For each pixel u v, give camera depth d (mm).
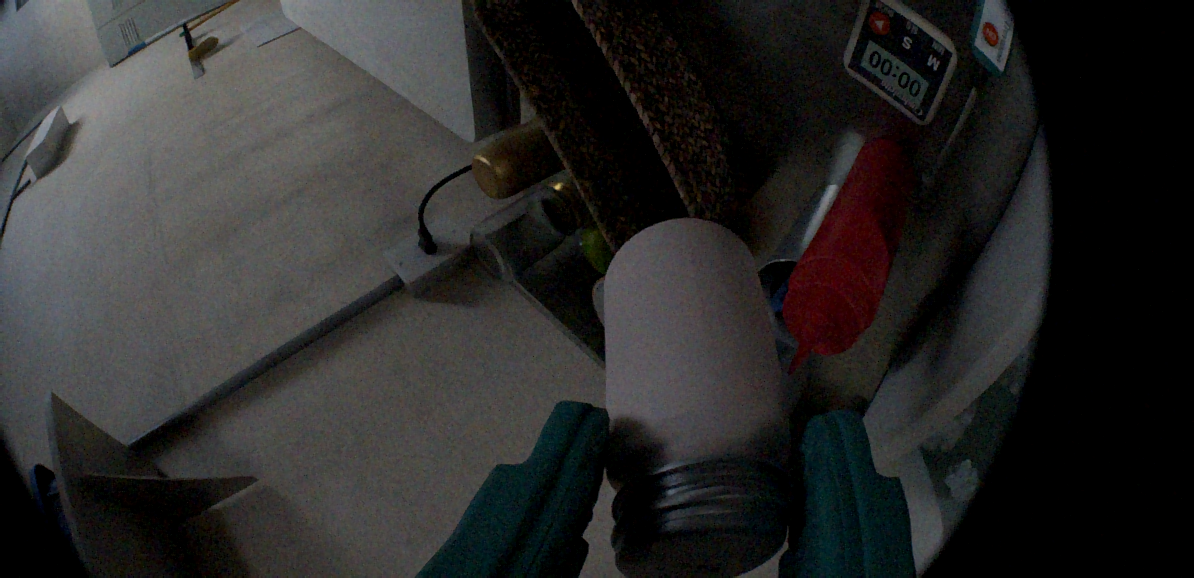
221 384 531
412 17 679
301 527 418
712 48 328
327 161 909
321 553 396
